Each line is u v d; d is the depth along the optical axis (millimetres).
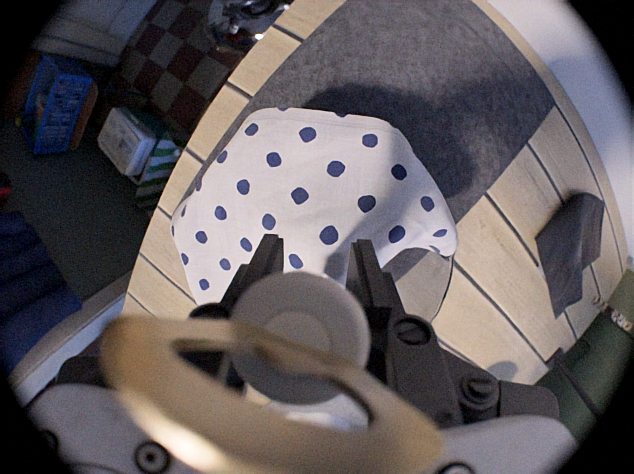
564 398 386
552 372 498
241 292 60
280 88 306
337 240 169
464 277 362
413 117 300
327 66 291
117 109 875
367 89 296
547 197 306
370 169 180
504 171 307
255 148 189
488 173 308
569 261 311
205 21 991
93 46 809
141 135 898
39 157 648
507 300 366
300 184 183
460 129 296
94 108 1163
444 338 399
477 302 372
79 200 750
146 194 1065
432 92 286
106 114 1186
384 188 179
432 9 244
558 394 416
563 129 266
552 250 313
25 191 515
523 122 276
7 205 415
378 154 180
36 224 508
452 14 241
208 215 209
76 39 660
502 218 328
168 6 953
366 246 85
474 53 257
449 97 285
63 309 374
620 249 299
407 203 176
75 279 546
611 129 190
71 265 561
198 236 217
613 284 326
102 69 908
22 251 369
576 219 276
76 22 578
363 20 264
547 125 272
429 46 265
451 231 188
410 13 252
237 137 195
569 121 259
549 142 279
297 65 294
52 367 348
